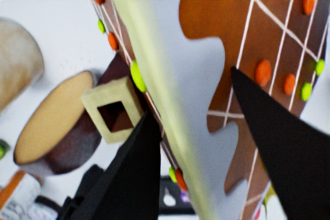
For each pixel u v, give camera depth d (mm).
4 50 244
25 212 426
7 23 265
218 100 79
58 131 226
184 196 395
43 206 511
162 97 58
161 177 385
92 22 254
